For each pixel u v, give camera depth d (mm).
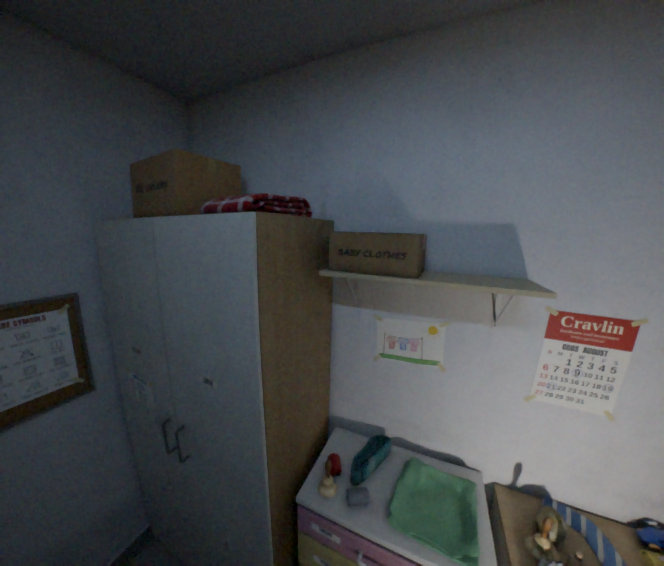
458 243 956
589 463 865
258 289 703
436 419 1101
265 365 761
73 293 1026
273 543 896
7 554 873
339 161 1104
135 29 868
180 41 940
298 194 1217
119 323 1075
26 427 916
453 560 726
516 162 829
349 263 930
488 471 1034
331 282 1189
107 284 1068
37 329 927
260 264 698
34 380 926
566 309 833
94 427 1142
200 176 1013
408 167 988
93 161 1053
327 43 964
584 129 734
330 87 1063
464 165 901
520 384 933
